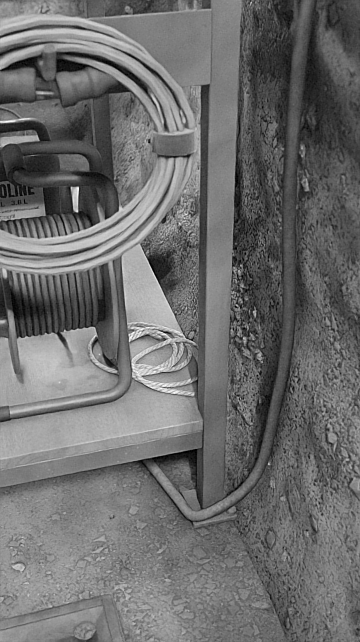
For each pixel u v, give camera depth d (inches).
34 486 54.20
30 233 45.85
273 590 46.85
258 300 48.64
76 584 47.85
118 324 45.19
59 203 65.81
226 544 50.25
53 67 30.29
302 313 42.72
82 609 46.16
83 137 100.79
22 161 43.59
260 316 48.28
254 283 49.30
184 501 51.77
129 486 54.16
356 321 35.88
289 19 39.67
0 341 54.01
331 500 40.91
